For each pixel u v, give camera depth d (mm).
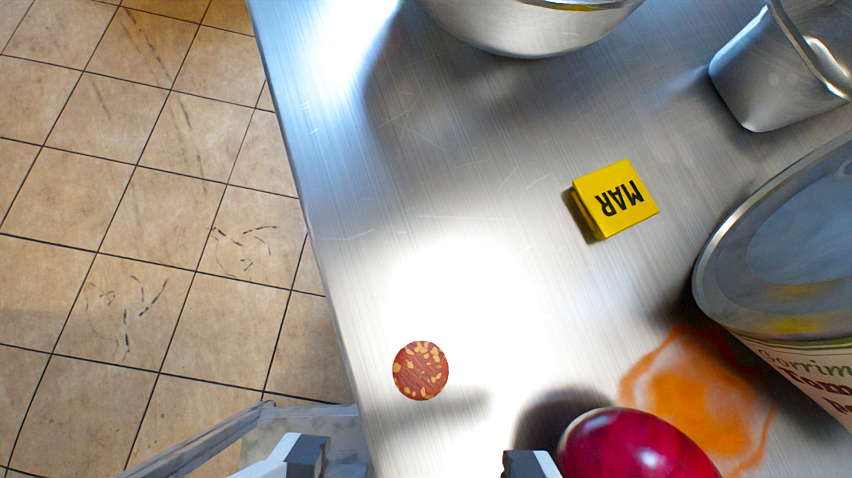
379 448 189
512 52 223
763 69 245
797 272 169
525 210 236
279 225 1122
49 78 1166
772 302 169
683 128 269
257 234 1107
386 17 265
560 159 249
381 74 251
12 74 1155
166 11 1283
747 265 199
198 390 975
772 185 230
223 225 1102
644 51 286
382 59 255
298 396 1001
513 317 216
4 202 1048
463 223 228
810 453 214
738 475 206
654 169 256
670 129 267
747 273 196
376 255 217
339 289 209
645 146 261
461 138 245
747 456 209
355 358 200
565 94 265
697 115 274
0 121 1110
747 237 218
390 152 236
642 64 282
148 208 1090
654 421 158
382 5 268
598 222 220
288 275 1084
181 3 1299
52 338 968
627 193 227
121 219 1072
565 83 268
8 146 1092
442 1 204
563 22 192
